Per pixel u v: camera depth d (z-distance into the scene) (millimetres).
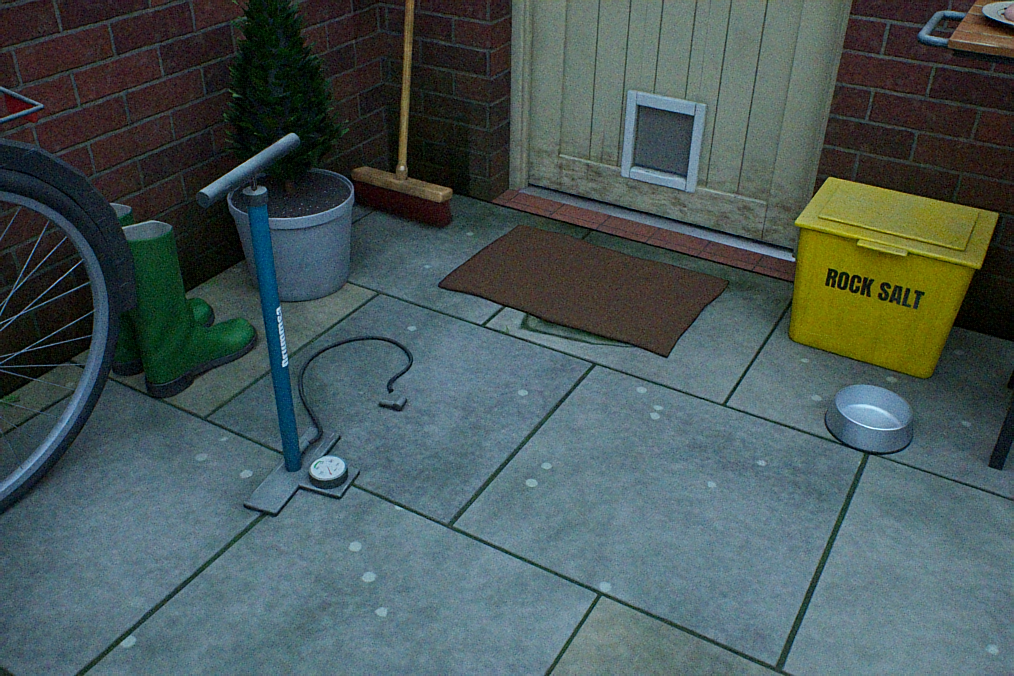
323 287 2334
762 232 2608
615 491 1779
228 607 1533
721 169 2595
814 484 1804
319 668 1438
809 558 1643
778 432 1935
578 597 1562
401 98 2596
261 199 1488
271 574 1594
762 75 2418
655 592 1574
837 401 1951
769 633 1506
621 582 1591
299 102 2117
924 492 1789
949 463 1861
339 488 1755
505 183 2885
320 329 2233
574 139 2784
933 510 1748
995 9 1641
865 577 1608
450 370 2101
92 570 1595
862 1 2063
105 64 1982
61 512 1709
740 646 1484
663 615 1533
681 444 1898
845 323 2119
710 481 1806
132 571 1594
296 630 1497
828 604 1557
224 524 1690
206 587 1568
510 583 1585
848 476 1825
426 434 1912
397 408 1965
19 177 1464
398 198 2707
